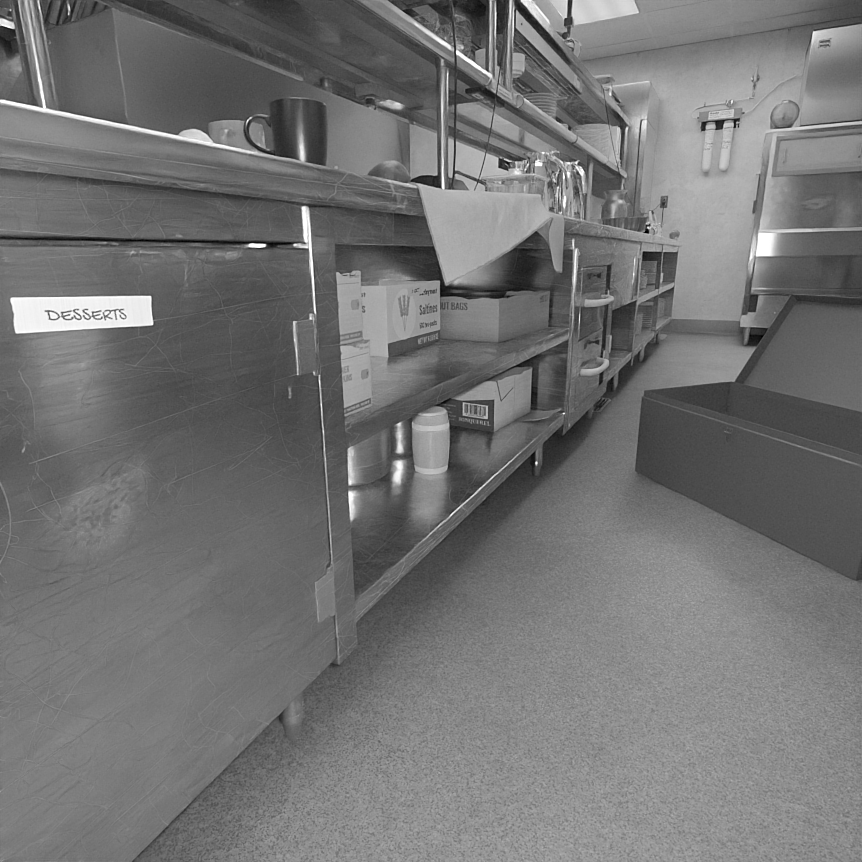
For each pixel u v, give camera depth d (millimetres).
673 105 5387
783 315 2144
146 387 537
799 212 4490
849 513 1375
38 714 483
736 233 5419
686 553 1521
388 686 1064
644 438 2032
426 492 1351
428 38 1805
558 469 2134
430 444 1433
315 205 727
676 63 5291
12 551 449
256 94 1366
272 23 1750
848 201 4335
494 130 3285
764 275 4550
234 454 646
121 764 562
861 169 4243
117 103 1096
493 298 1661
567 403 2031
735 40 5049
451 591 1364
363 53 2020
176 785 628
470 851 765
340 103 1644
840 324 1961
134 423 530
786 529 1540
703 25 4787
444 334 1696
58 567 483
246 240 633
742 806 821
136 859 760
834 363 1913
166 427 562
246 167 581
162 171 499
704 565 1461
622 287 2735
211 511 626
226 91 1289
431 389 1074
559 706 1010
